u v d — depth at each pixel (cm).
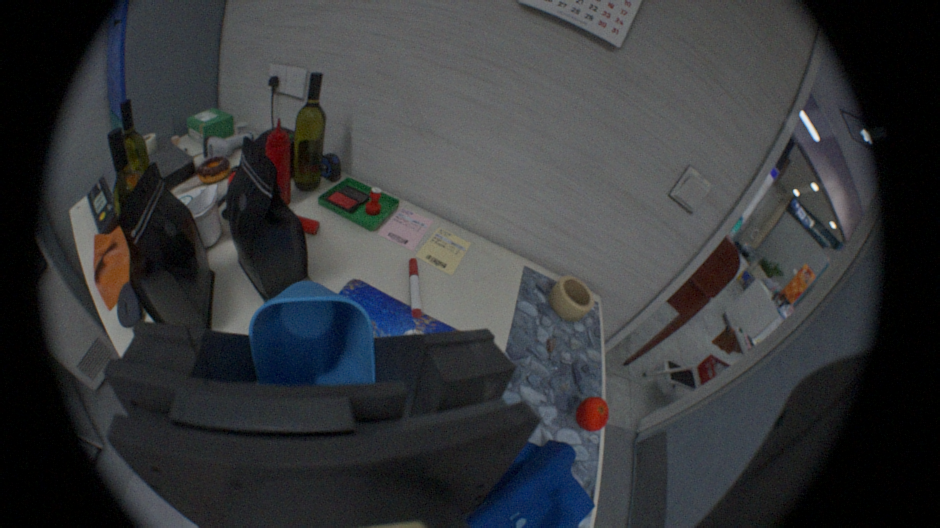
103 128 37.5
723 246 98.5
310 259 49.6
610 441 117.3
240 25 51.9
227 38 55.2
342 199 62.6
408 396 9.3
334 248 53.7
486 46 46.7
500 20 42.6
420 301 51.9
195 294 27.7
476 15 43.0
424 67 52.5
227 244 43.7
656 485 82.3
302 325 19.9
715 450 64.8
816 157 123.5
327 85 60.3
